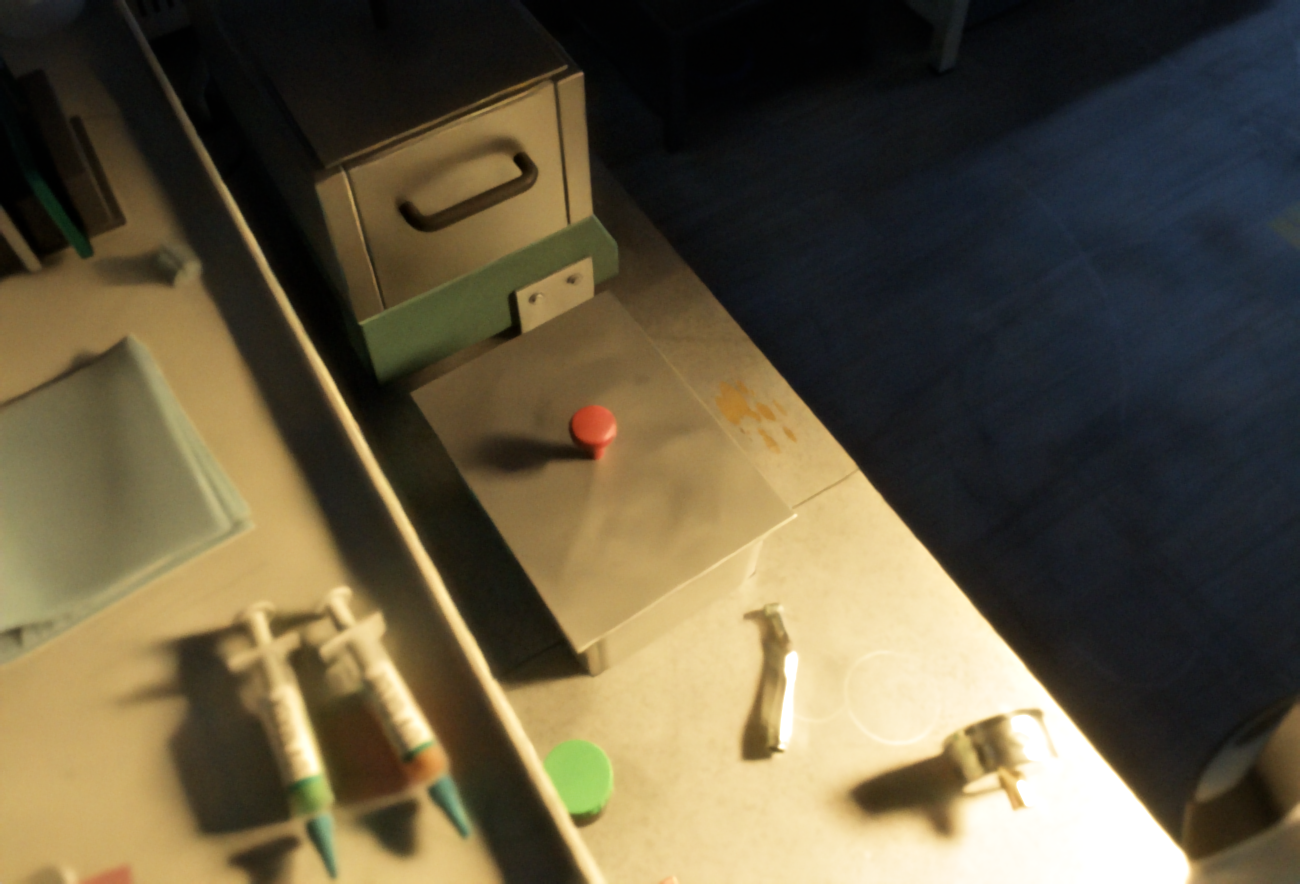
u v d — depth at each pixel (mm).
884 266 2191
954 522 1866
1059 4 2633
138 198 715
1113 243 2204
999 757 754
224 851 484
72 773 506
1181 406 1981
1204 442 1937
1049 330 2087
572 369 908
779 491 946
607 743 830
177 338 648
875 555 909
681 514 828
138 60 794
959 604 882
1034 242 2213
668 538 817
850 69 2528
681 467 851
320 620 544
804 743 824
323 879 476
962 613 878
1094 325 2090
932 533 1856
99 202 682
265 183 1103
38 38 813
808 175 2341
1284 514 1853
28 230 670
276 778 501
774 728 816
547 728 838
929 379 2033
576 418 839
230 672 531
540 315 1039
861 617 879
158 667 533
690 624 881
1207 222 2226
